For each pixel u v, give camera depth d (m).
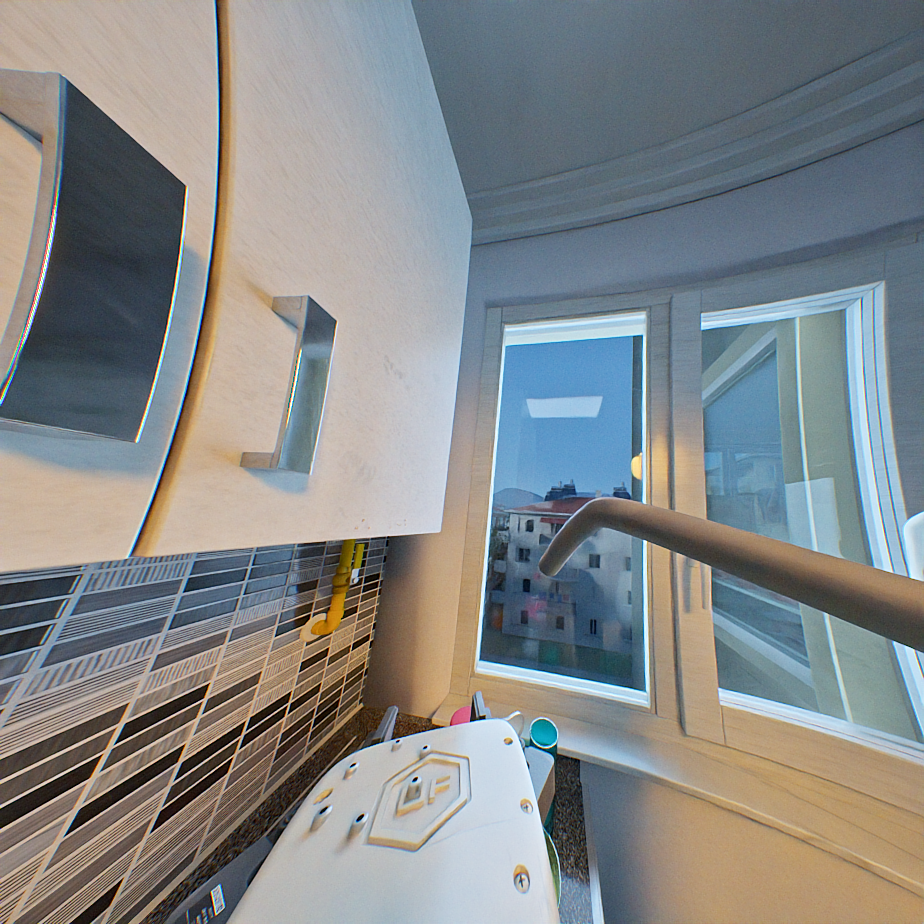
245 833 0.435
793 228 0.631
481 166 0.693
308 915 0.071
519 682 0.614
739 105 0.613
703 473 0.587
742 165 0.655
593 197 0.699
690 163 0.654
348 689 0.597
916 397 0.545
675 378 0.633
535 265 0.749
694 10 0.533
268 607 0.430
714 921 0.480
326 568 0.520
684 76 0.581
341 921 0.069
